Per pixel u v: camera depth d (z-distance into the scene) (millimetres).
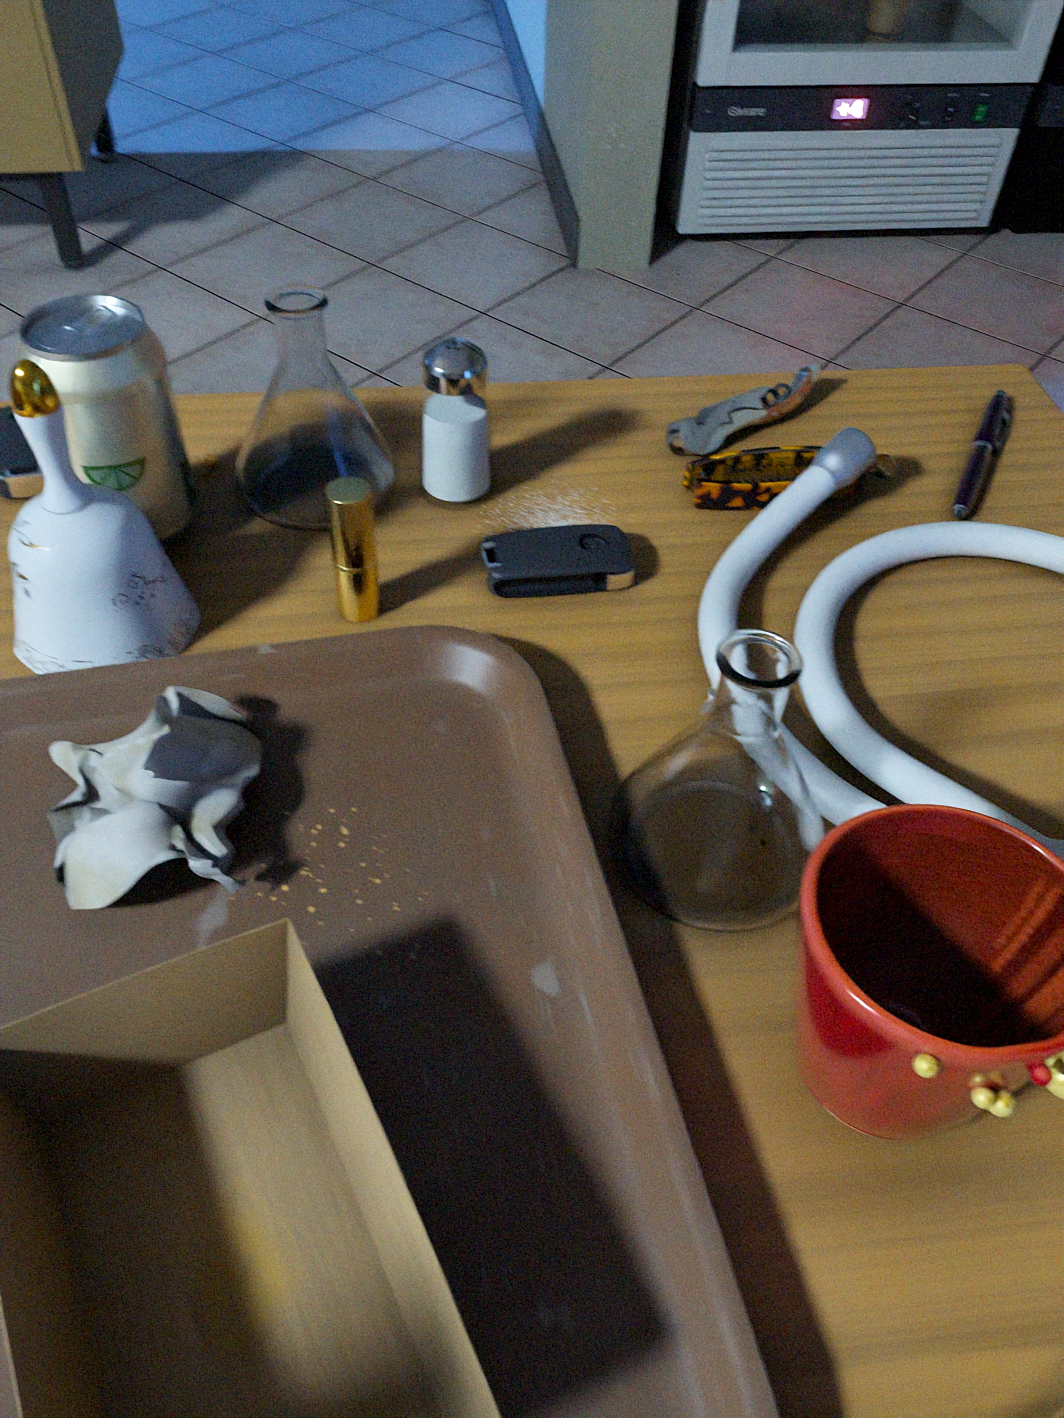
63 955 424
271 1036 403
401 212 2558
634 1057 386
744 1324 328
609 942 413
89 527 491
